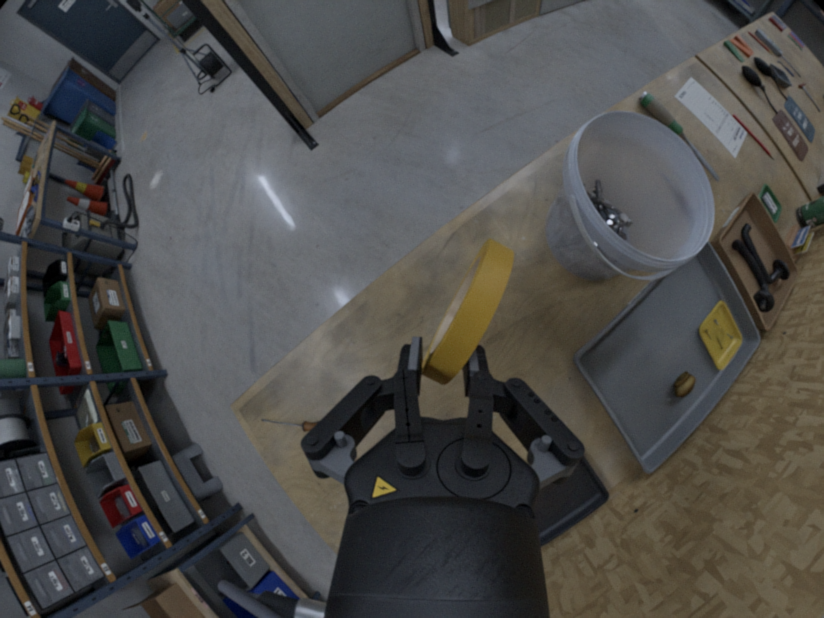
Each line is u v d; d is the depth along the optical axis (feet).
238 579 4.186
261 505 4.767
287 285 4.946
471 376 0.560
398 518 0.249
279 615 0.201
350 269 4.769
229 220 5.312
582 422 1.421
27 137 3.576
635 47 4.133
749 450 0.777
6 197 3.076
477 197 4.514
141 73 7.354
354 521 0.277
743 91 1.248
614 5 4.252
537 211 1.543
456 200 4.567
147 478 3.596
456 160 4.616
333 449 0.433
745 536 0.503
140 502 3.073
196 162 5.711
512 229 1.561
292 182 5.110
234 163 5.445
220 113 5.752
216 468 4.992
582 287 1.475
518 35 4.611
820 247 0.915
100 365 4.814
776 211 1.177
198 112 5.956
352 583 0.207
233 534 4.422
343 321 1.679
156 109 6.514
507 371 1.513
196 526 3.895
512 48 4.610
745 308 1.147
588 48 4.332
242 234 5.216
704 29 3.708
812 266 0.948
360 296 1.673
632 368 1.383
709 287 1.311
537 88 4.469
